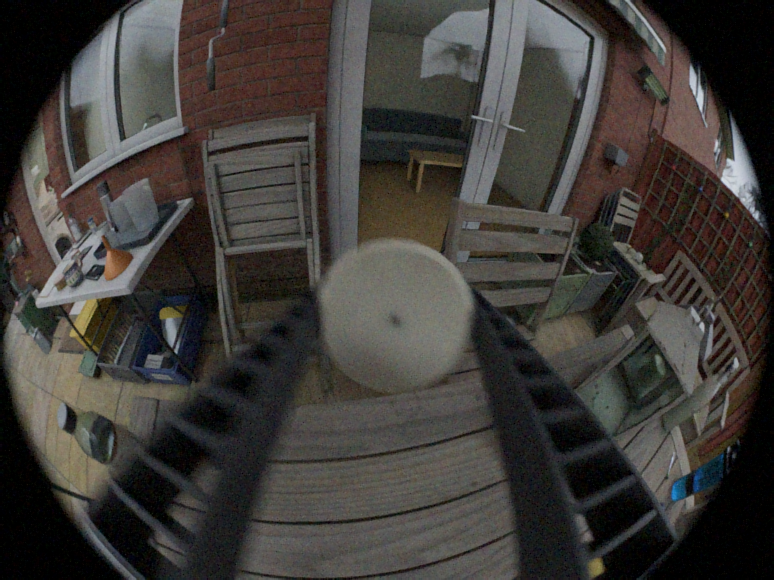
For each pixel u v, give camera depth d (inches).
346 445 12.13
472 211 21.43
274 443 2.04
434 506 9.83
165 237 26.62
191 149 28.63
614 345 18.02
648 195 43.78
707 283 23.98
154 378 34.63
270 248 35.94
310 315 3.27
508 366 2.34
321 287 3.94
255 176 30.34
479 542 7.88
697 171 20.53
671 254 38.90
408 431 13.00
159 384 36.14
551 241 24.67
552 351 51.77
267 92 26.54
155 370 31.96
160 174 29.09
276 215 34.62
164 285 46.23
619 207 46.33
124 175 25.29
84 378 27.97
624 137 36.01
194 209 36.55
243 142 27.87
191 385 38.21
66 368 25.91
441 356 3.64
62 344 29.24
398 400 14.40
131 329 39.36
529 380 2.11
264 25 17.71
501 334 2.92
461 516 9.23
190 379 38.44
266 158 29.26
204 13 11.51
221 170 28.26
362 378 3.66
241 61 21.20
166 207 30.40
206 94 23.08
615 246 50.62
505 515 8.95
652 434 10.32
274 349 2.65
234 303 38.94
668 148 28.99
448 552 7.60
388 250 3.33
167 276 44.79
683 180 27.57
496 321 3.36
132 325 39.88
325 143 35.19
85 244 23.60
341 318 3.68
